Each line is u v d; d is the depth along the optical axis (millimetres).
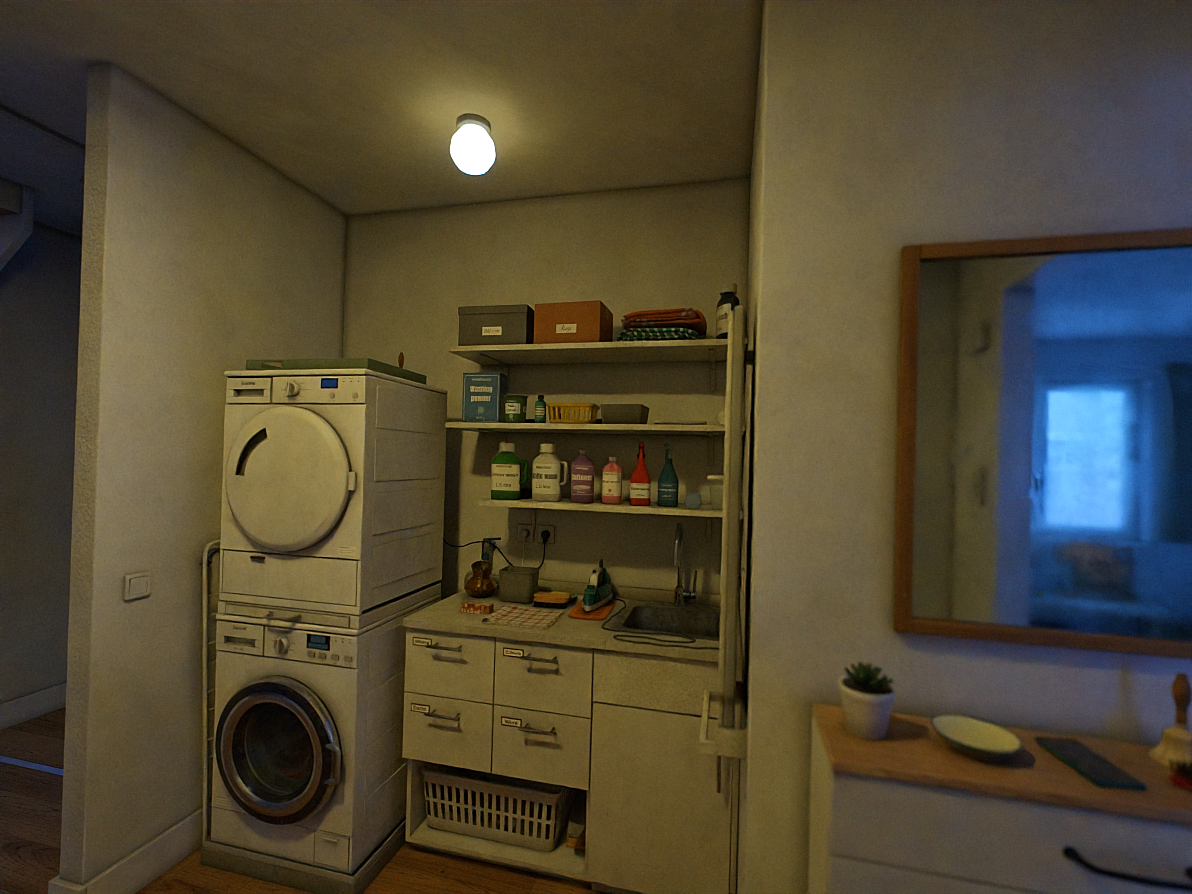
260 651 1953
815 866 1097
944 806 921
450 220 2662
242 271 2216
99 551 1736
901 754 982
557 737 1890
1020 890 894
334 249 2722
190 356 2012
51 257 3064
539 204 2552
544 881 1955
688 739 1784
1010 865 897
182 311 1978
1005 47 1136
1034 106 1122
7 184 2522
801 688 1213
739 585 1776
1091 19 1100
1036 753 999
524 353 2290
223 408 2148
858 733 1038
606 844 1844
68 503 3173
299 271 2507
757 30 1535
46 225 3030
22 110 1995
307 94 1862
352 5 1488
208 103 1925
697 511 2033
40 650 3060
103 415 1737
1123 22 1087
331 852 1877
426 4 1478
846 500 1197
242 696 1917
